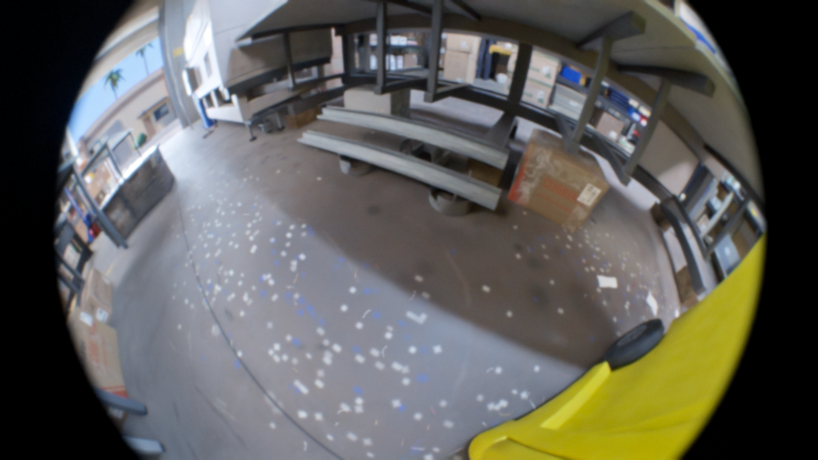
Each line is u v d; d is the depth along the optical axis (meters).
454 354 0.377
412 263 0.529
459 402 0.304
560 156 0.510
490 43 2.714
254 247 0.529
